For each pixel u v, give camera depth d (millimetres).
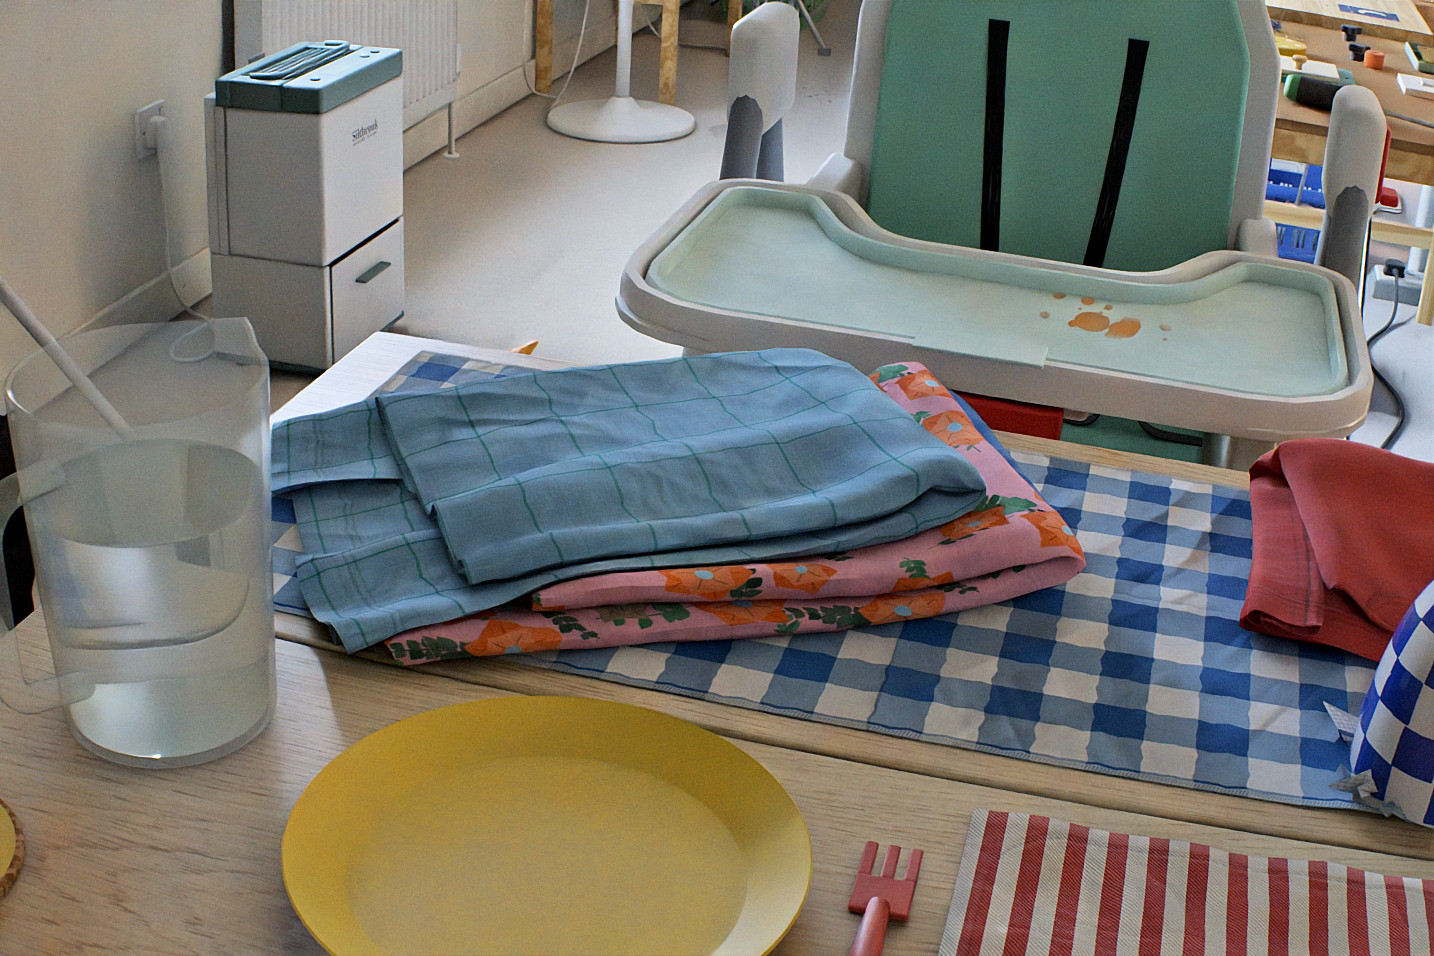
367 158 2825
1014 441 993
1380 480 888
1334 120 1352
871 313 1144
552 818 649
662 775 677
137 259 2949
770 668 761
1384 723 678
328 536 839
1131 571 857
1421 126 1818
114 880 600
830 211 1297
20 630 746
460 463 884
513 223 3644
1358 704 753
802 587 780
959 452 893
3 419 1872
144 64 2848
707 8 5857
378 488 880
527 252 3482
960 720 731
